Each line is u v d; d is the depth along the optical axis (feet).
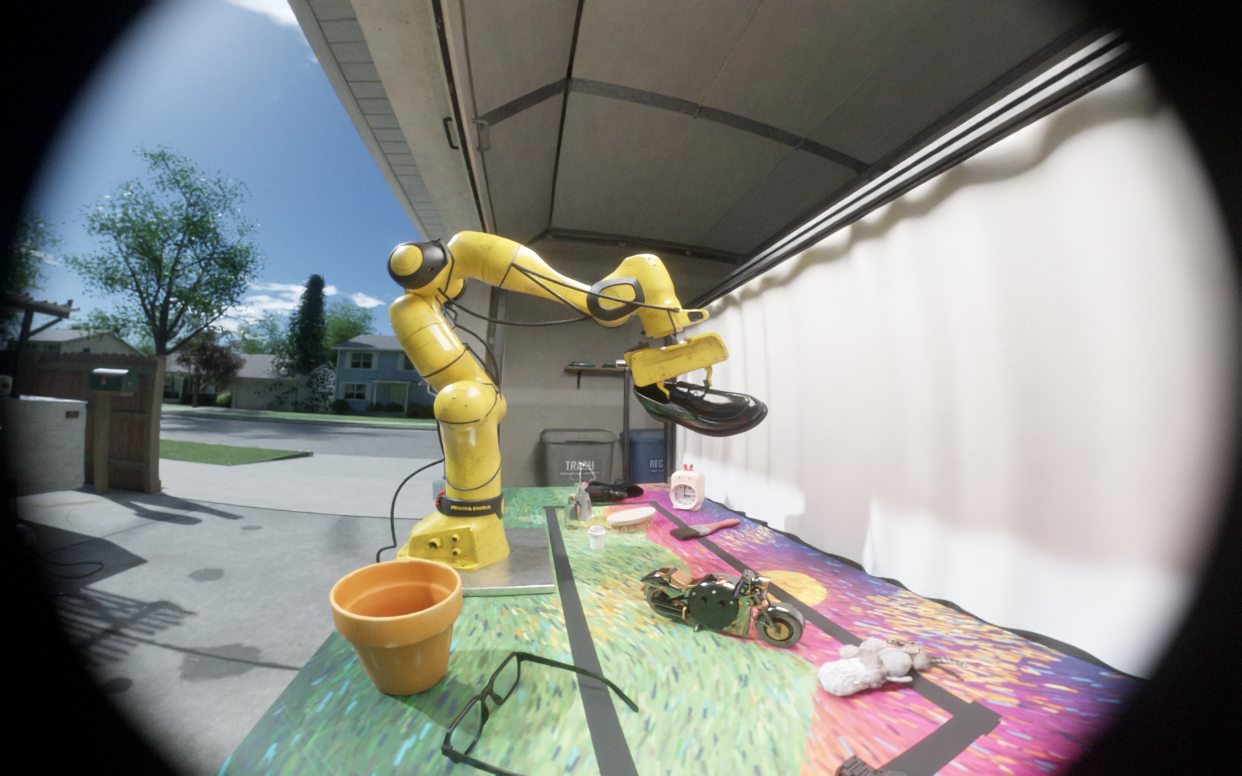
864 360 2.024
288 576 4.466
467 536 1.874
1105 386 0.810
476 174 3.633
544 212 6.465
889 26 2.306
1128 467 0.696
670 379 4.824
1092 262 0.827
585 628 1.378
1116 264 0.734
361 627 0.777
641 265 2.106
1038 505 0.994
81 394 5.959
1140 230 0.636
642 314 2.189
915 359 1.643
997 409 1.200
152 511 5.335
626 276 2.121
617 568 2.046
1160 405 0.608
